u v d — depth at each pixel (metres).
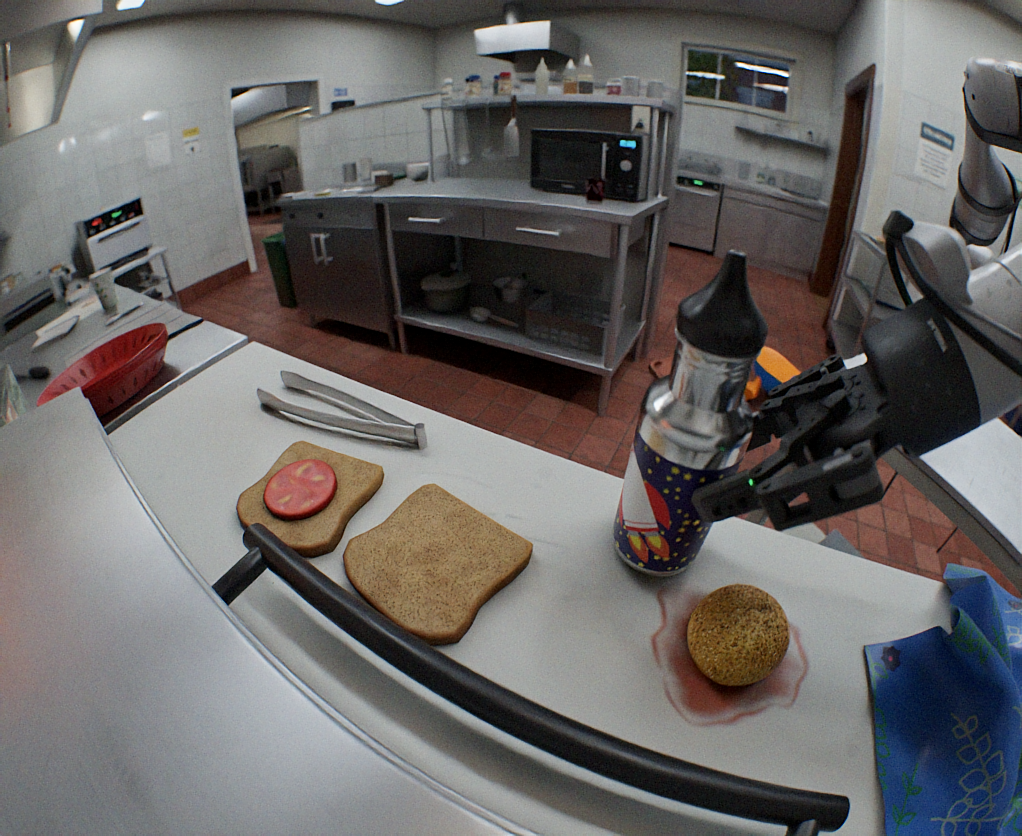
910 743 0.146
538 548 0.316
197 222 3.221
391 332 2.357
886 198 1.960
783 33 2.933
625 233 1.468
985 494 0.396
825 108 3.209
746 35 3.169
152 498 0.330
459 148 2.243
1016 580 0.300
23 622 0.112
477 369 2.286
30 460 0.227
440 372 2.263
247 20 2.553
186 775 0.096
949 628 0.207
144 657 0.136
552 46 3.652
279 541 0.251
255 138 7.574
